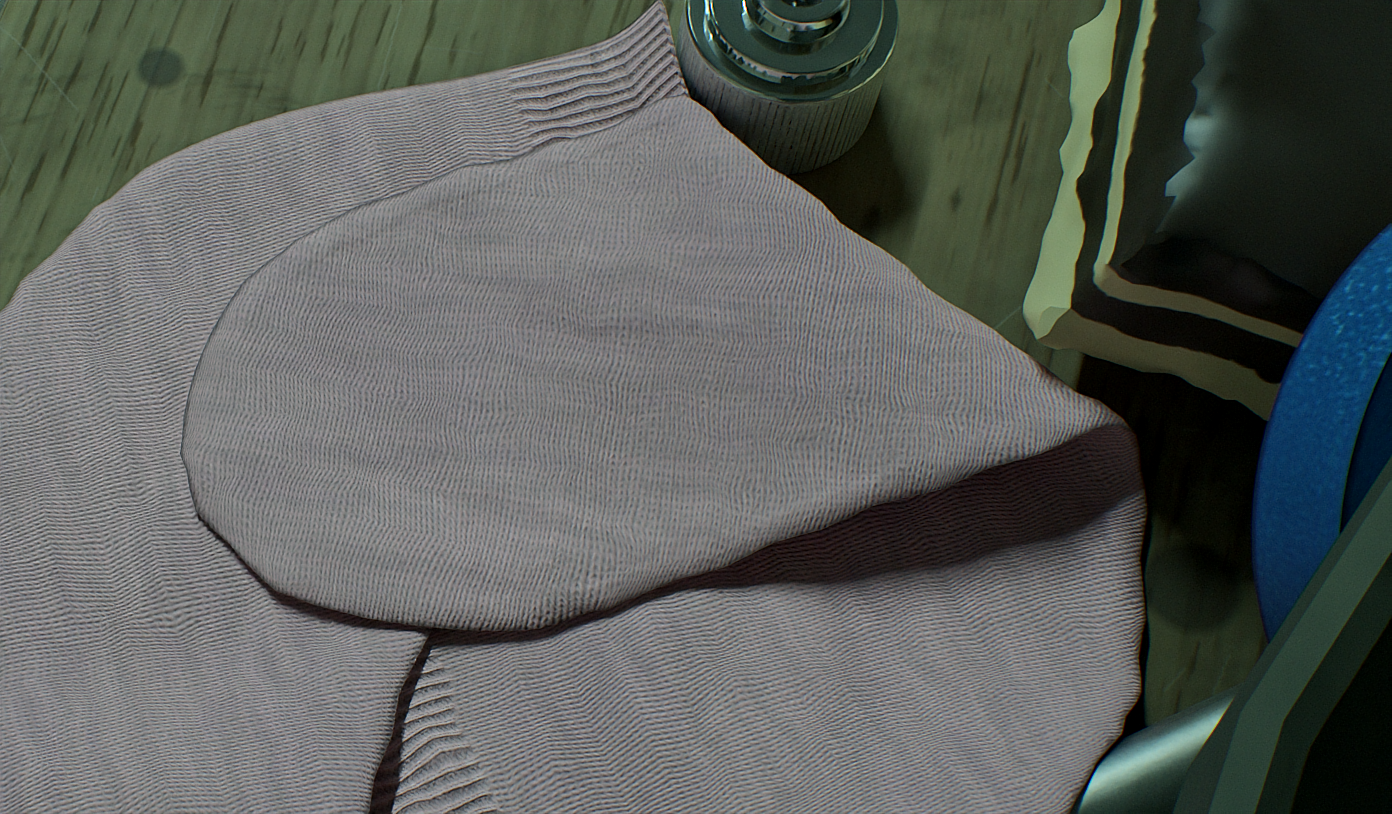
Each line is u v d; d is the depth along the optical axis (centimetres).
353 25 42.4
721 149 39.0
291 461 38.5
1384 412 32.6
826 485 37.4
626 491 38.1
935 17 42.3
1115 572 37.9
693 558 37.6
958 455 37.3
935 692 36.8
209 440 38.8
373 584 37.6
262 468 38.5
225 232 40.4
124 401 39.3
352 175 40.7
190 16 42.5
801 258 38.3
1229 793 14.5
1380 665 15.8
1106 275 36.0
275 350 39.3
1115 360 37.9
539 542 38.0
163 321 39.8
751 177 38.7
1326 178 35.0
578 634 37.6
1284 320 35.5
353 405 38.9
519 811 36.6
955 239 40.6
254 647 37.6
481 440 38.7
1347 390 33.0
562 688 37.3
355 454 38.6
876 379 37.7
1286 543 33.8
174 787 35.9
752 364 38.0
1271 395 37.5
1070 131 38.7
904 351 37.8
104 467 38.8
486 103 41.3
